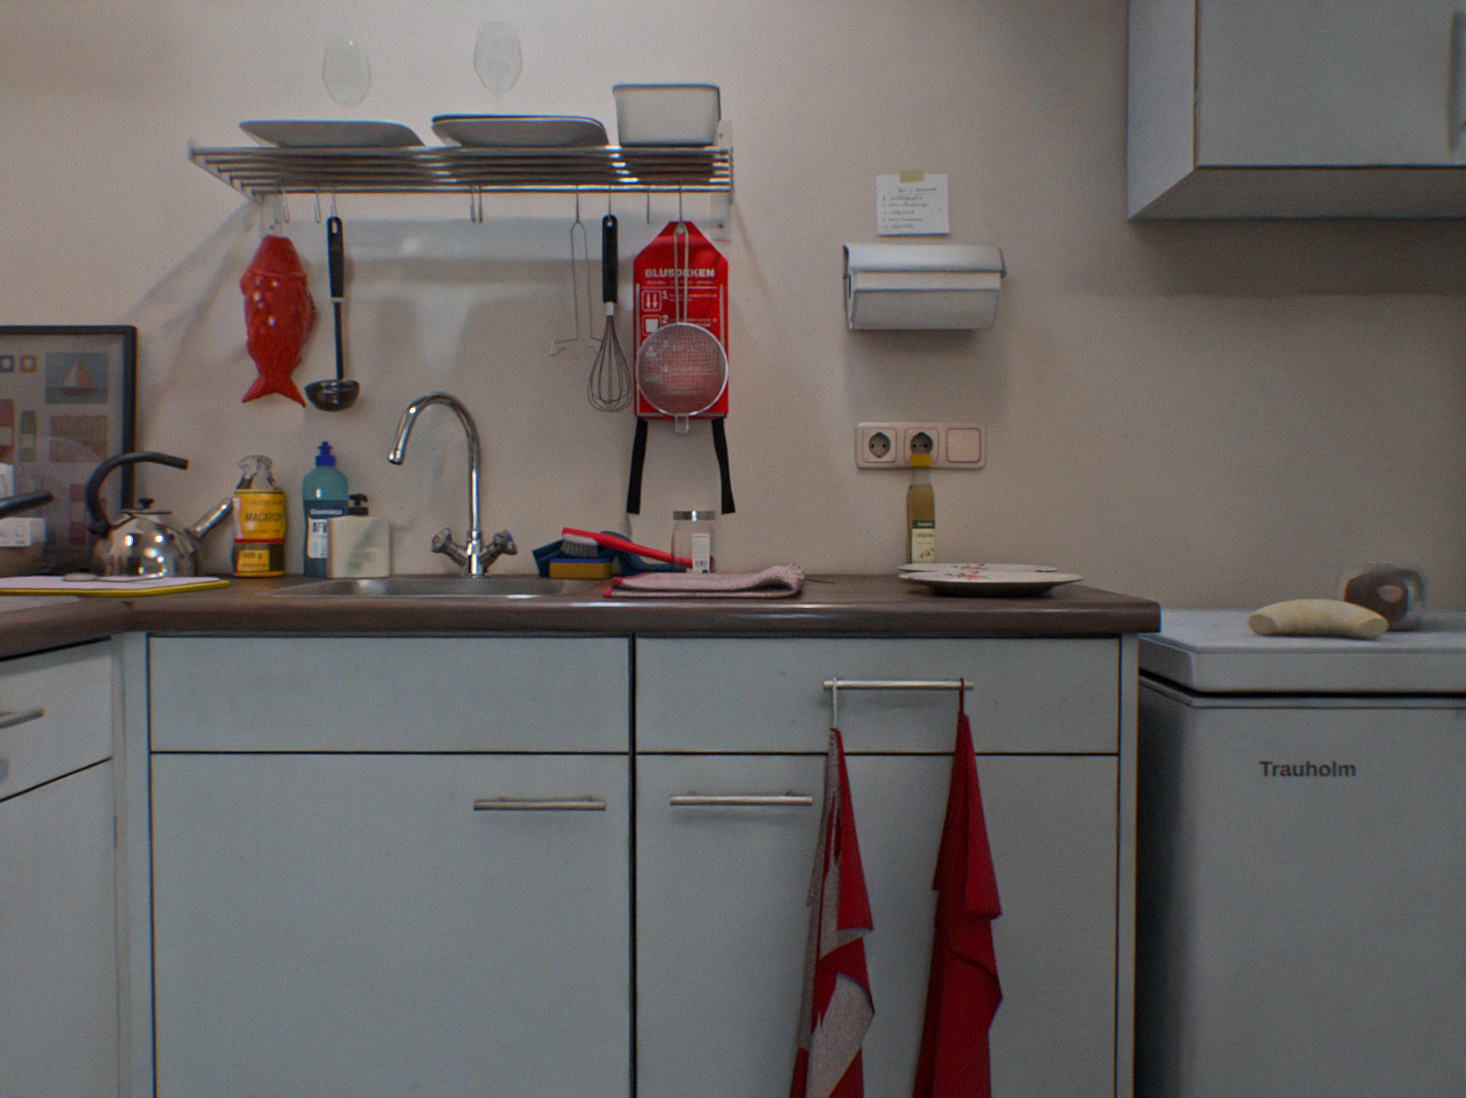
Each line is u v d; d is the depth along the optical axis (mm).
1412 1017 1501
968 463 2091
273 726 1535
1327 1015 1502
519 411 2104
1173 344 2089
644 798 1533
